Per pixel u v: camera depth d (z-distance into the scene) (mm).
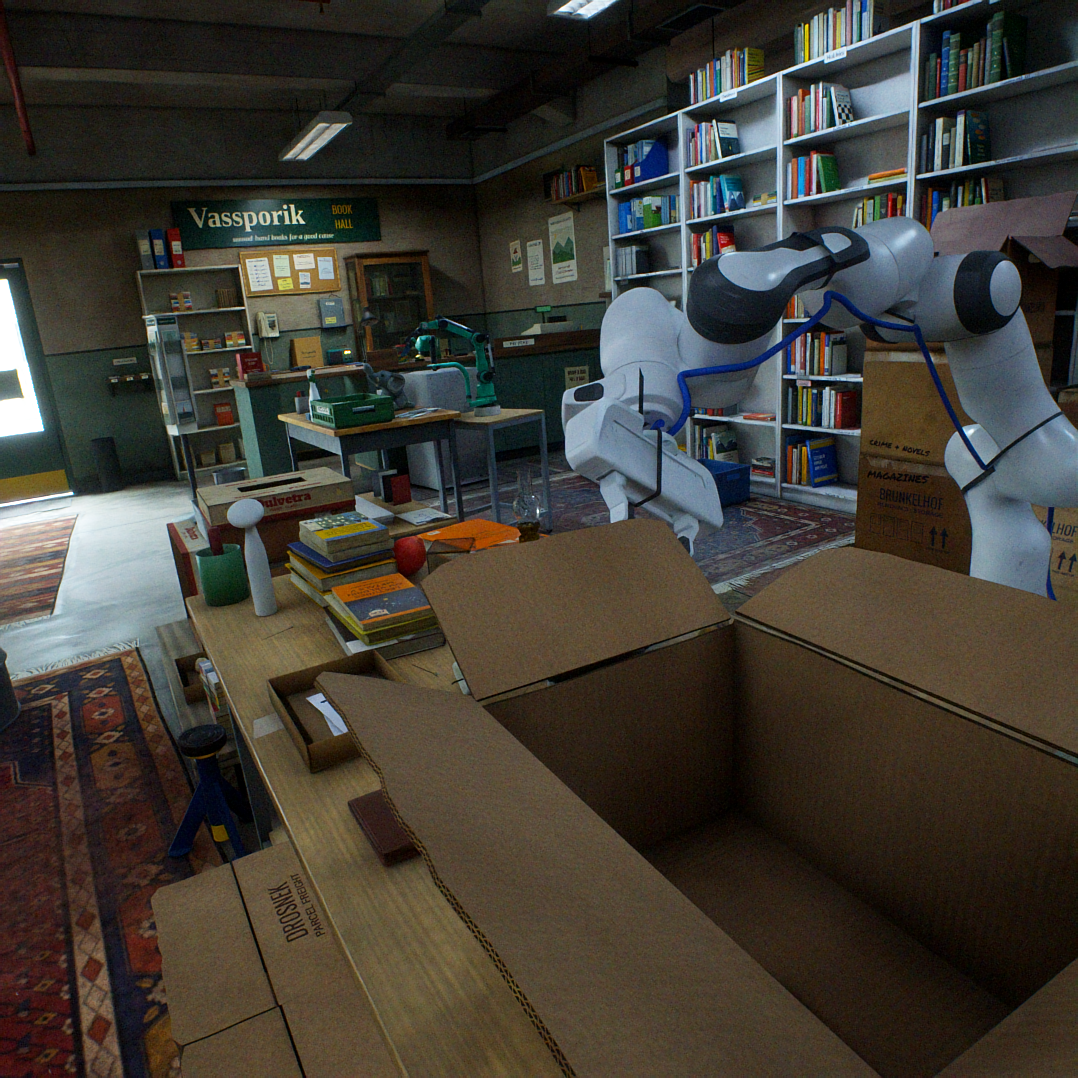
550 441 6748
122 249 6640
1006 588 534
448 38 5613
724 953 294
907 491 3263
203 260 6993
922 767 495
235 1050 1041
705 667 634
